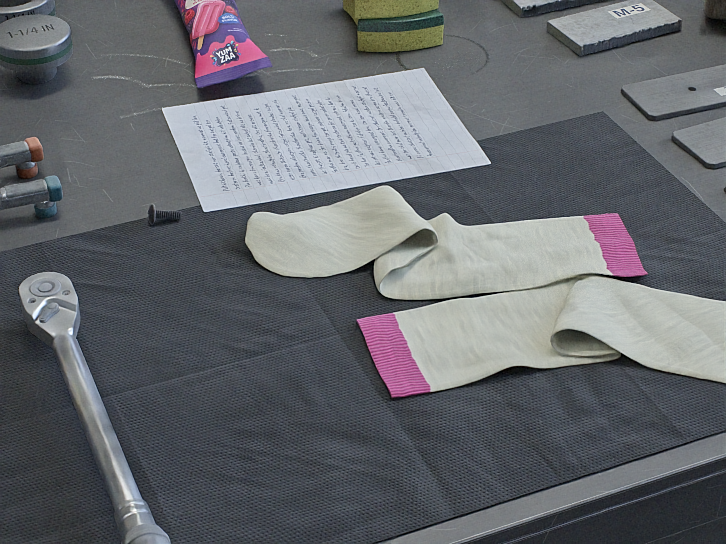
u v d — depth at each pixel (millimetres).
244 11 1287
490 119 1146
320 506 818
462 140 1119
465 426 870
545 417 876
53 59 1165
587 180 1076
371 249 994
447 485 831
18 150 1064
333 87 1182
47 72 1186
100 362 914
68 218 1039
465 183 1073
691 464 847
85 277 983
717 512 880
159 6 1294
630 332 934
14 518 811
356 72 1203
